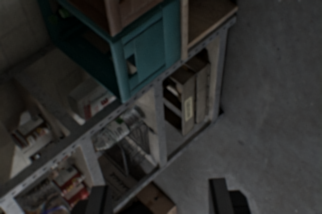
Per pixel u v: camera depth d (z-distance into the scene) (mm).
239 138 2382
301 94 1787
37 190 4191
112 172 4577
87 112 1697
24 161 2080
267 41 1743
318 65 1620
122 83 1473
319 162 1981
